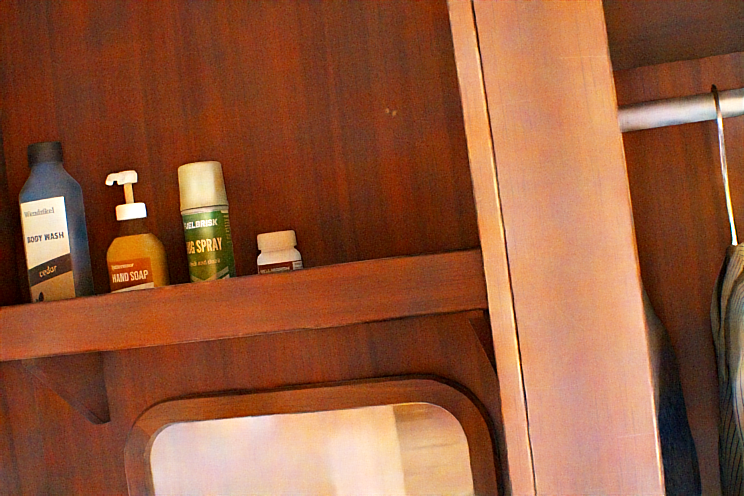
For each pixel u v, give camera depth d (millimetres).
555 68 653
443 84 1275
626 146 1209
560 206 655
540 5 655
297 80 1326
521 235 662
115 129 1397
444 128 1276
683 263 1195
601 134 647
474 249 1064
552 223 656
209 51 1358
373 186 1302
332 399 1305
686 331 1195
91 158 1408
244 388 1355
